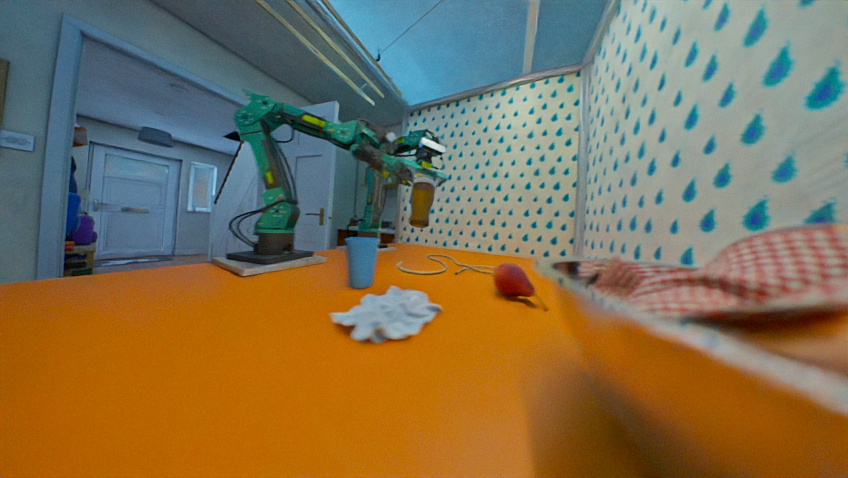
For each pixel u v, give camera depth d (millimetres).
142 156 3283
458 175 1078
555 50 1362
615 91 585
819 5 173
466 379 155
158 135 2494
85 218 2041
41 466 79
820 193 174
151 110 2477
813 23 178
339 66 1638
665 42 385
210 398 122
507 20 1186
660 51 399
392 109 2232
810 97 182
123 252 3156
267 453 96
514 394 143
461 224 1060
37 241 886
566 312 113
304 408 122
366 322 227
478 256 858
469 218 1041
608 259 202
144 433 98
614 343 77
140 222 3321
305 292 317
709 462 52
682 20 343
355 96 2032
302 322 225
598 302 70
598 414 129
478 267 614
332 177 1514
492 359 181
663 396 61
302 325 218
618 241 535
